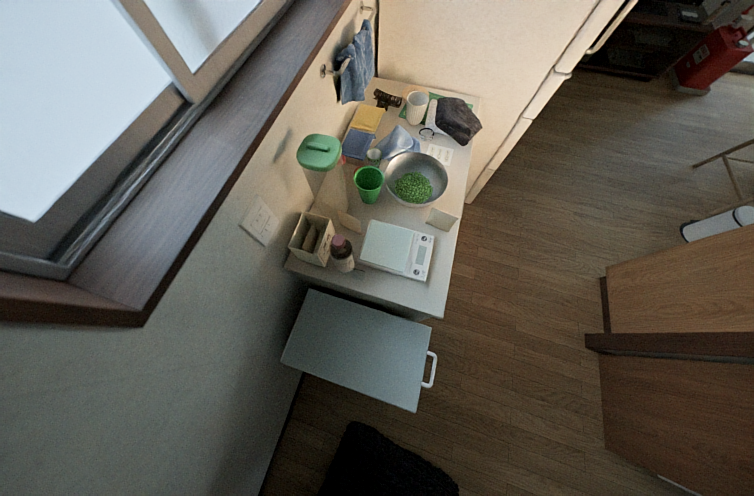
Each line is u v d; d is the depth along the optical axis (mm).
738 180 1775
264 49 516
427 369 1304
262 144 452
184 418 447
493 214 1686
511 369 1299
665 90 2181
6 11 239
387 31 876
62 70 284
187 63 395
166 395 389
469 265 1538
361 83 688
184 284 364
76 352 252
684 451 889
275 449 1127
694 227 1548
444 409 1230
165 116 403
